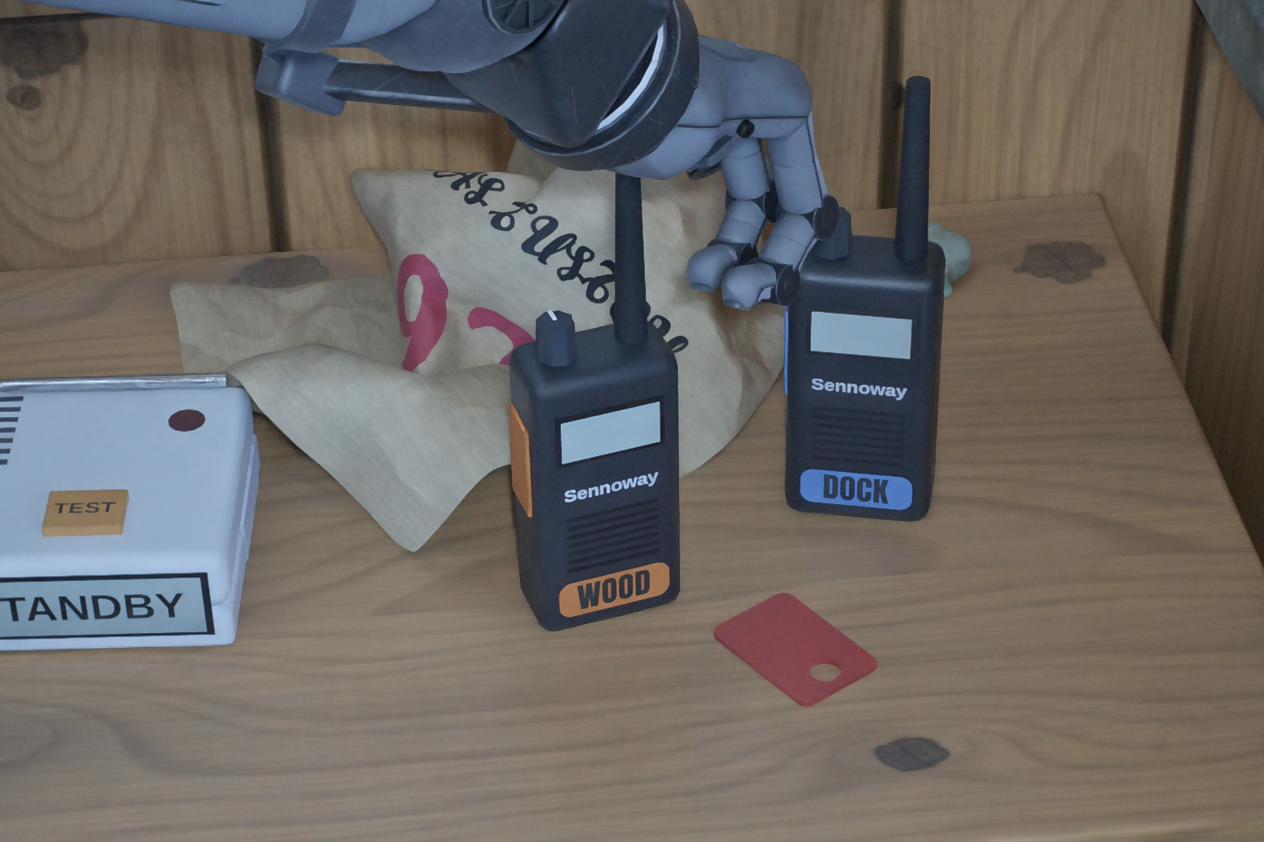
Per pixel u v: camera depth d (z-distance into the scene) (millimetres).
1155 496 1213
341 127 1343
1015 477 1225
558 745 1099
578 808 1072
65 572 1121
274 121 1337
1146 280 1437
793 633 1144
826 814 1067
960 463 1233
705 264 1028
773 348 1290
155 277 1357
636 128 906
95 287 1351
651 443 1109
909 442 1173
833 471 1188
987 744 1095
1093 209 1388
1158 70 1369
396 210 1275
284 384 1190
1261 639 1140
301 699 1122
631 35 884
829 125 1368
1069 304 1325
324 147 1348
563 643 1146
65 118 1326
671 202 1263
